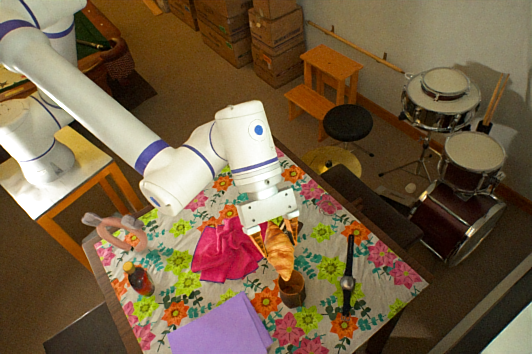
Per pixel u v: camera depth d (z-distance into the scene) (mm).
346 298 1042
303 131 2766
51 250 2333
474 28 1835
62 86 773
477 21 1805
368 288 1071
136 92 3170
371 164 2488
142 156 750
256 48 3026
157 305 1110
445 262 1772
